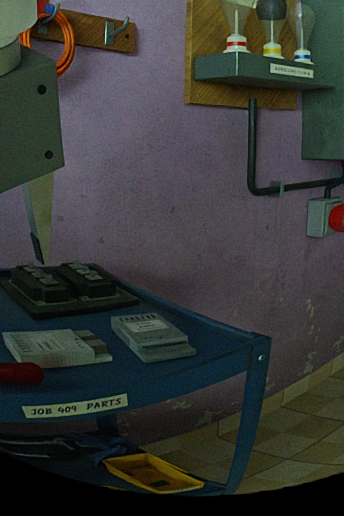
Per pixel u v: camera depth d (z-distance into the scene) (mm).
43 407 241
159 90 969
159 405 810
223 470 629
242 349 400
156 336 419
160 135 954
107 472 394
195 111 1025
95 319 492
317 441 760
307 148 1244
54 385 292
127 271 847
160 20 994
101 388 289
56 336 383
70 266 608
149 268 883
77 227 795
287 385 1126
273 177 1171
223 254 1023
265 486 450
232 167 1078
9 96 256
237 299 1033
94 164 843
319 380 1235
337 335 1331
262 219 1125
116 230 849
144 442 739
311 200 1249
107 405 282
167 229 930
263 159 1153
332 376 1275
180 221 955
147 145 929
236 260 1048
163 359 385
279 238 1162
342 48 1209
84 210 812
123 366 363
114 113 889
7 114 257
